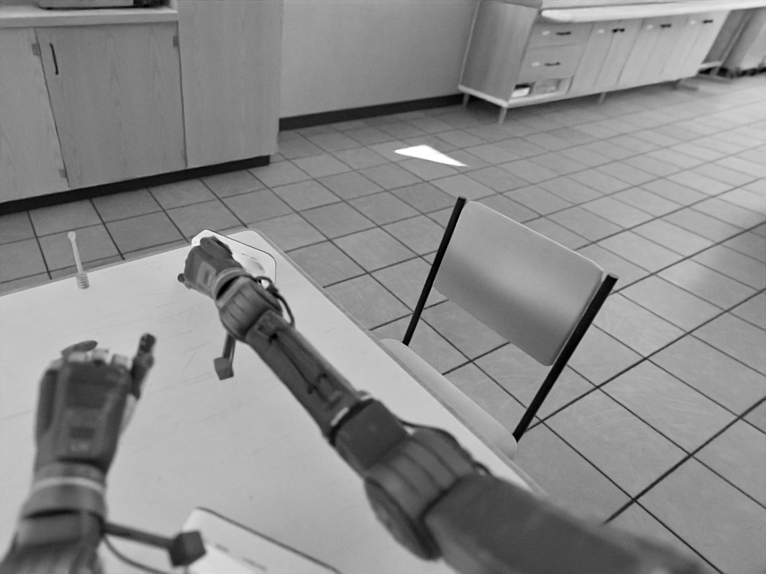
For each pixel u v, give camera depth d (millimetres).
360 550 539
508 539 316
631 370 1856
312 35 3394
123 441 633
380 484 428
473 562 343
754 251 2619
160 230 2475
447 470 420
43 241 2342
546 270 963
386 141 3623
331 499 585
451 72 4218
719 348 1983
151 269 933
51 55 2181
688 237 2707
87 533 382
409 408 701
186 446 632
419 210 2790
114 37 2269
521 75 3829
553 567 283
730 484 1492
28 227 2434
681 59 4893
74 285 883
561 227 2723
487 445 658
